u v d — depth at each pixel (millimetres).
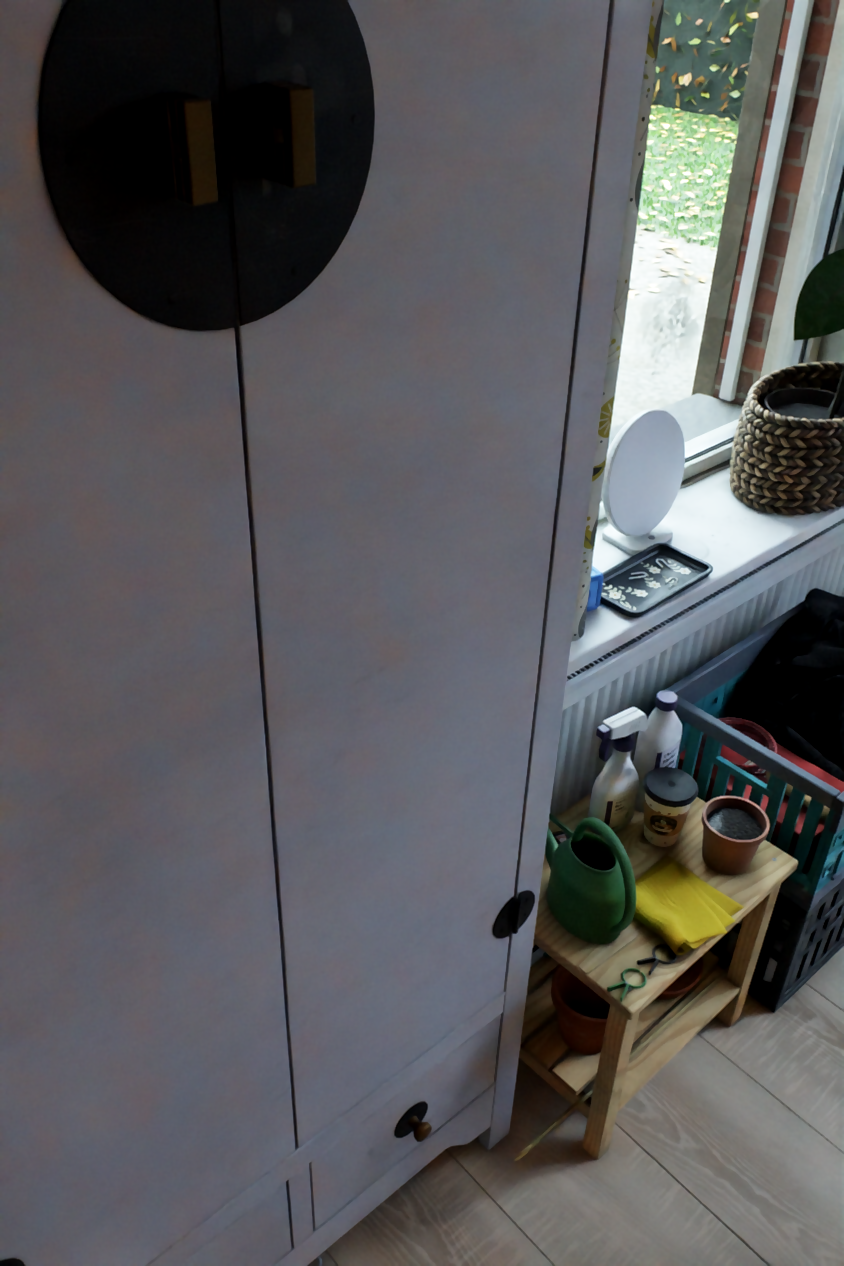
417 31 734
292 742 979
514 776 1270
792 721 1993
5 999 885
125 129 631
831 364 2214
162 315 700
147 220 665
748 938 1828
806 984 2033
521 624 1138
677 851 1747
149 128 640
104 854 886
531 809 1332
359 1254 1620
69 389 683
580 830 1572
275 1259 1422
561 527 1105
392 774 1105
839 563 2331
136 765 865
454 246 842
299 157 679
